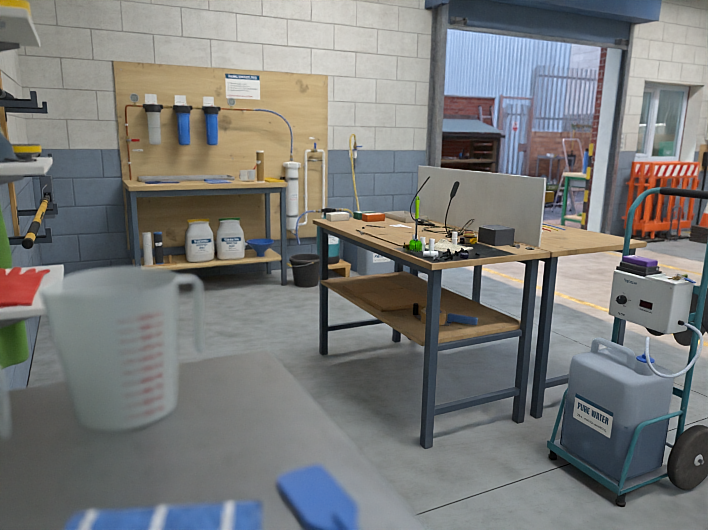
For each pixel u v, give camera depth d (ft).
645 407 6.363
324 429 2.319
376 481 1.976
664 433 6.663
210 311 13.201
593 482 6.869
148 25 14.341
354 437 7.802
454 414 8.495
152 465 2.049
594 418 6.701
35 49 13.377
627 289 6.795
